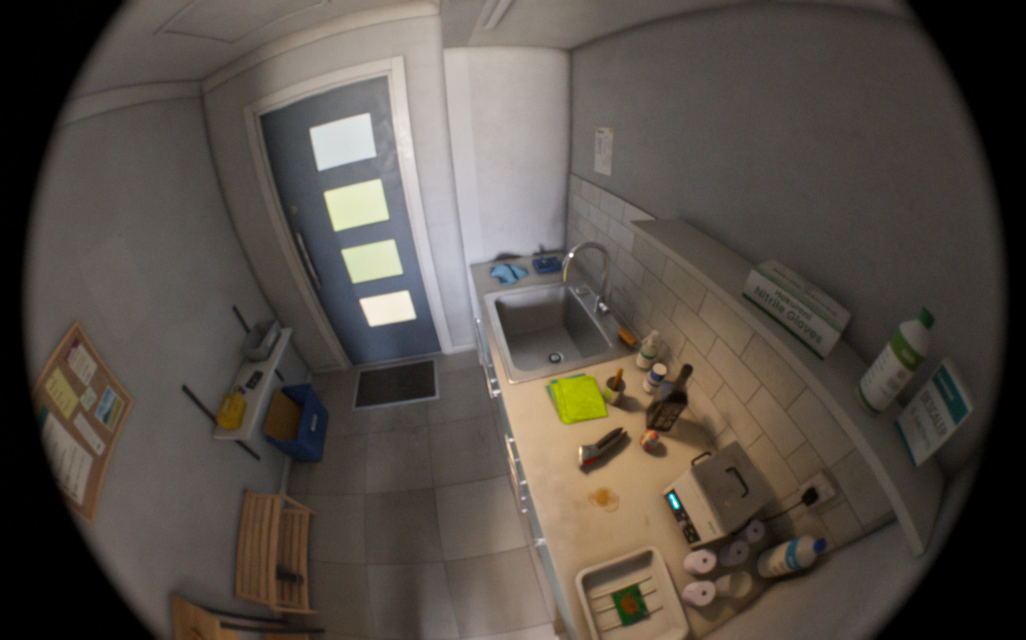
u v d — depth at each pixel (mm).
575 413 863
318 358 2034
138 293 499
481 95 1163
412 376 2126
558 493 664
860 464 228
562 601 620
